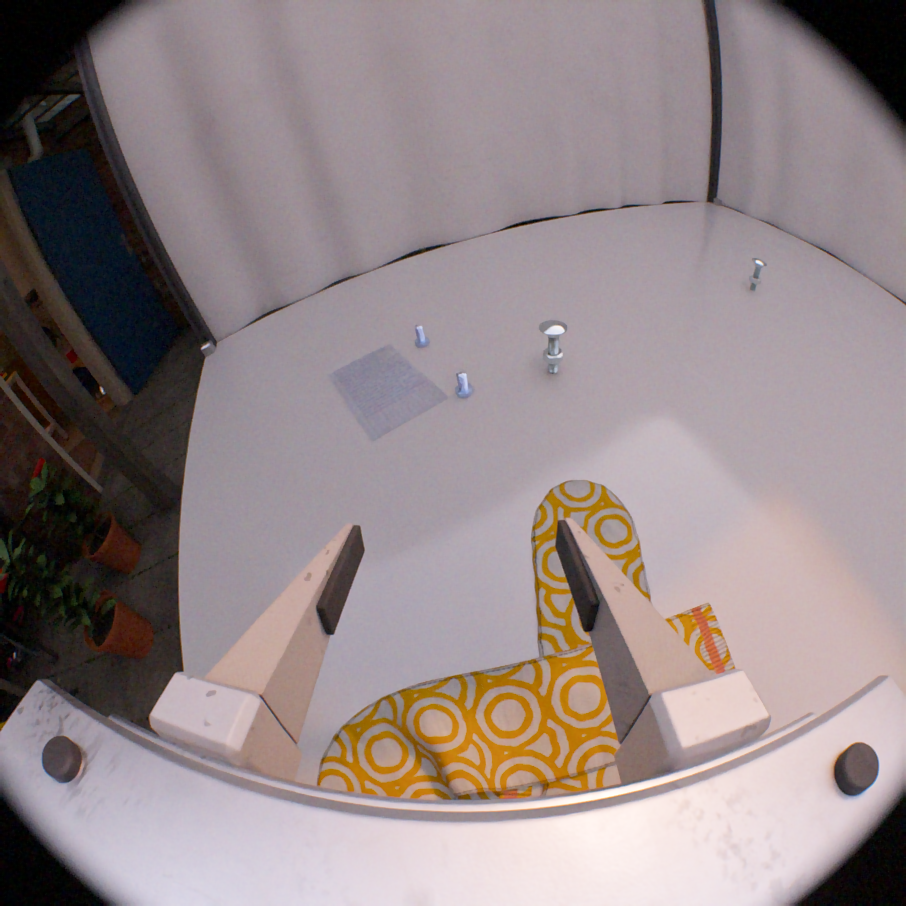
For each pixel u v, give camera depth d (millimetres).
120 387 2011
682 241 507
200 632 210
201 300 468
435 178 506
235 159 353
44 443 1106
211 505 287
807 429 227
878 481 176
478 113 441
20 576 518
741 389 269
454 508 246
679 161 631
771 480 209
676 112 524
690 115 529
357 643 196
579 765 132
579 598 74
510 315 394
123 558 1066
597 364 317
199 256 423
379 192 495
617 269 444
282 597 67
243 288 502
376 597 214
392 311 448
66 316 1459
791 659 134
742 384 272
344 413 331
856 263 426
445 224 572
